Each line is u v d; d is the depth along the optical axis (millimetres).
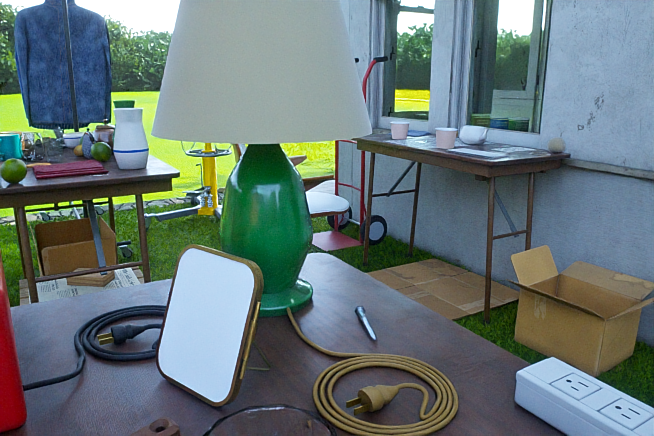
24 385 465
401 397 501
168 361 525
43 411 472
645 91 1940
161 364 531
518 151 2230
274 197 643
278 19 541
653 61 1898
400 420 467
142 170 1732
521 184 2529
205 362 496
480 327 2225
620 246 2127
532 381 467
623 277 2088
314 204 2419
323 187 5129
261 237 644
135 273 2053
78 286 1916
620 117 2040
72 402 487
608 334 1816
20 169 1490
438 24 2847
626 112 2016
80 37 2911
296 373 542
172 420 419
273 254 651
